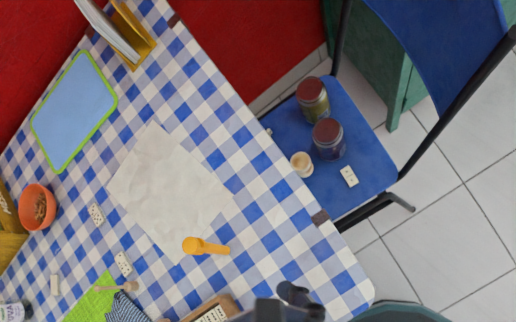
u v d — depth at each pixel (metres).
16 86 0.640
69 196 0.677
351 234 1.179
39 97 0.691
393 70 0.742
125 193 0.624
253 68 0.985
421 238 1.097
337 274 0.511
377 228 1.144
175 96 0.559
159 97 0.570
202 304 0.600
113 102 0.602
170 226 0.600
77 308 0.708
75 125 0.643
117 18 0.574
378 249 1.153
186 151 0.567
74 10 0.575
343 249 0.502
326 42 1.023
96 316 0.690
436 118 1.016
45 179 0.697
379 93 0.958
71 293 0.712
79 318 0.710
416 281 1.124
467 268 1.057
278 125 0.780
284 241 0.532
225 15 0.755
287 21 0.870
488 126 0.966
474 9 0.359
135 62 0.571
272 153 0.517
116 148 0.618
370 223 1.152
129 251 0.640
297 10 0.850
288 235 0.528
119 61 0.589
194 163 0.565
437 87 0.472
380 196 0.739
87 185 0.656
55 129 0.664
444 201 1.051
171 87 0.559
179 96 0.557
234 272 0.570
